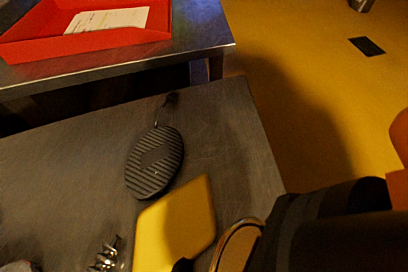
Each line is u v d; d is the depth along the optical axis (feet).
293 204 0.469
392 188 0.301
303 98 4.400
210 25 1.806
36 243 0.808
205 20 1.862
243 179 0.963
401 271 0.182
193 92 1.302
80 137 1.058
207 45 1.588
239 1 7.657
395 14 7.933
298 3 7.955
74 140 1.048
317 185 3.204
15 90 1.229
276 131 3.772
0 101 1.241
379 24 7.214
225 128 1.136
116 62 1.378
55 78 1.267
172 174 0.913
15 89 1.225
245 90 1.348
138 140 1.058
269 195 0.928
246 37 5.922
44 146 1.027
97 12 1.790
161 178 0.900
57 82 1.289
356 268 0.211
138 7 1.908
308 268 0.255
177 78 3.576
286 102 4.279
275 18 6.908
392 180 0.304
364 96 4.613
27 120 1.509
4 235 0.826
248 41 5.782
